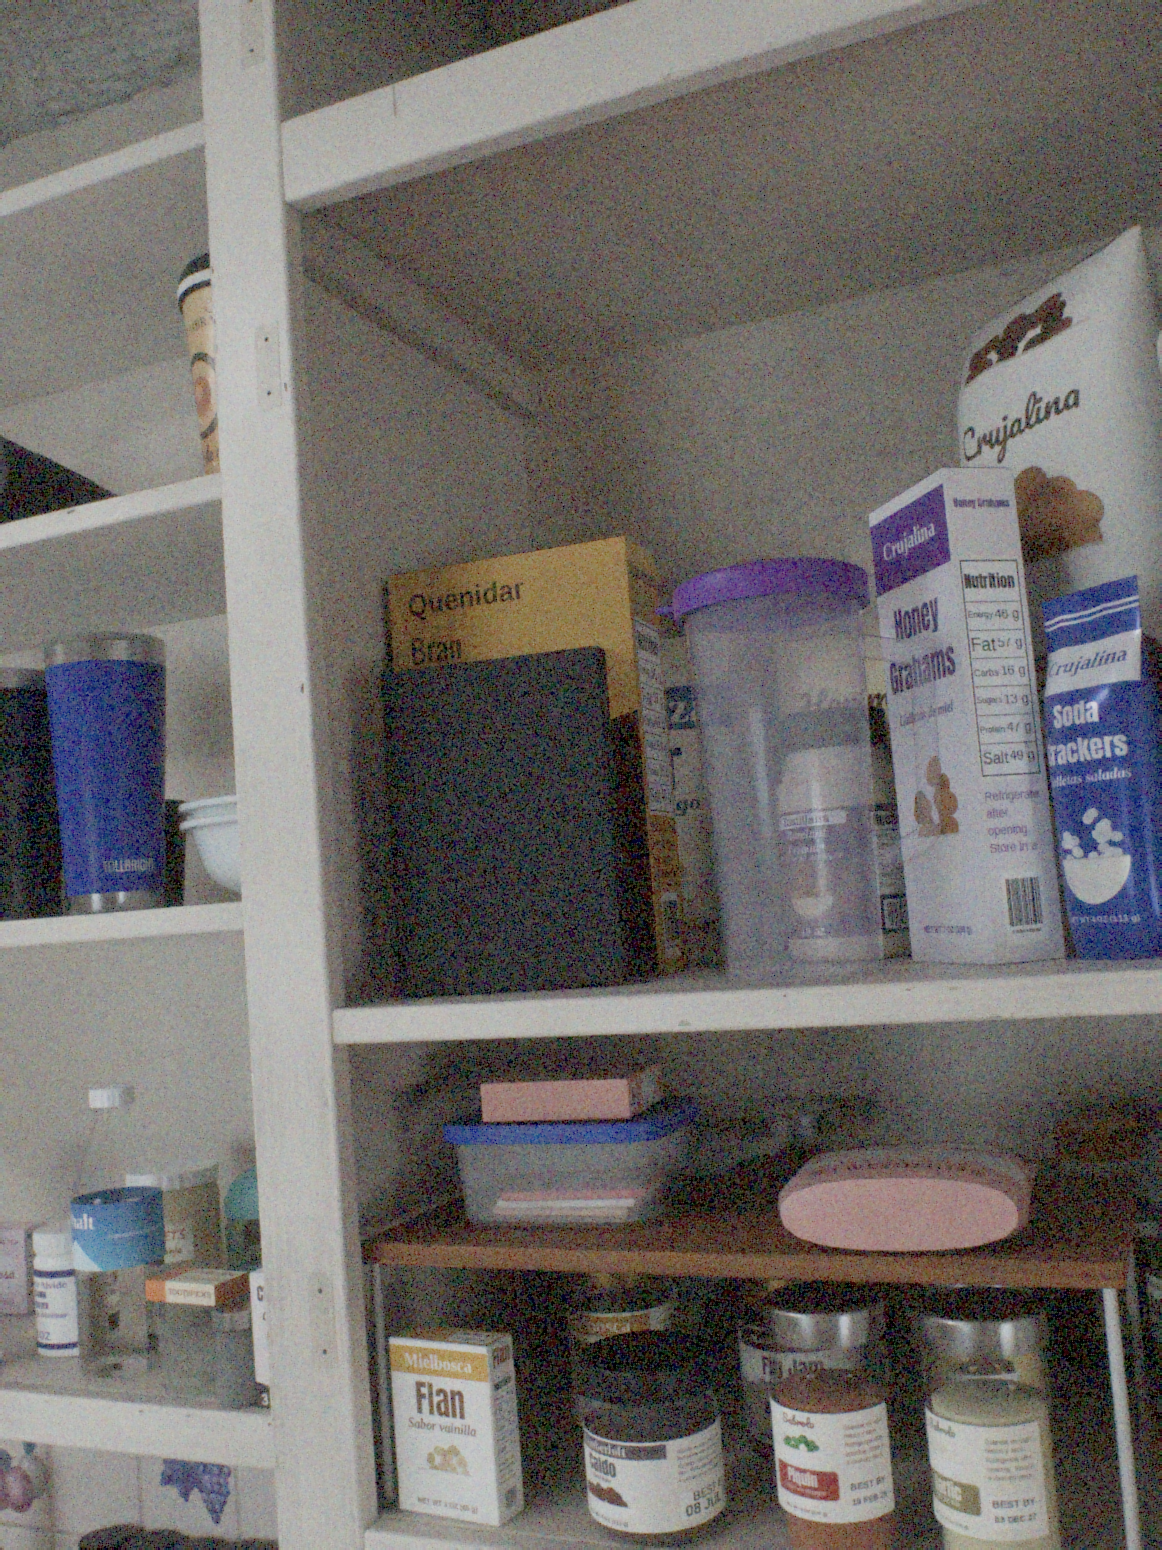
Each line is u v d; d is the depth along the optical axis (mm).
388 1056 832
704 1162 1063
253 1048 764
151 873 984
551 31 728
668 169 847
